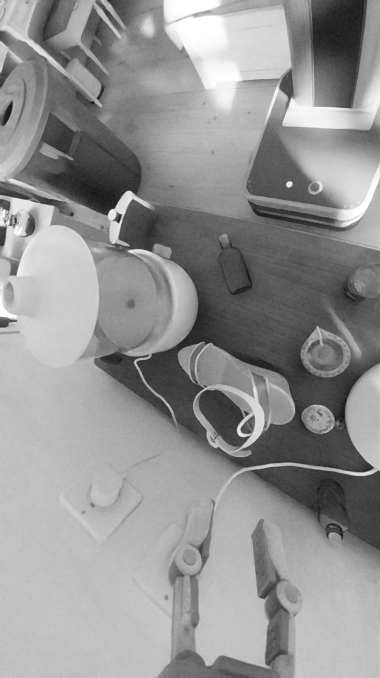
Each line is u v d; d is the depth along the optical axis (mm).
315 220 937
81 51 1684
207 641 186
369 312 307
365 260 306
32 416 382
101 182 1290
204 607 207
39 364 536
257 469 392
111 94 1615
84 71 1492
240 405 328
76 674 138
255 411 224
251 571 261
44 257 236
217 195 1267
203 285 424
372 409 291
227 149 1225
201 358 422
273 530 122
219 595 227
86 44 1685
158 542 256
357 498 321
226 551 277
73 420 408
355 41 508
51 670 135
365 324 310
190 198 1347
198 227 423
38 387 458
